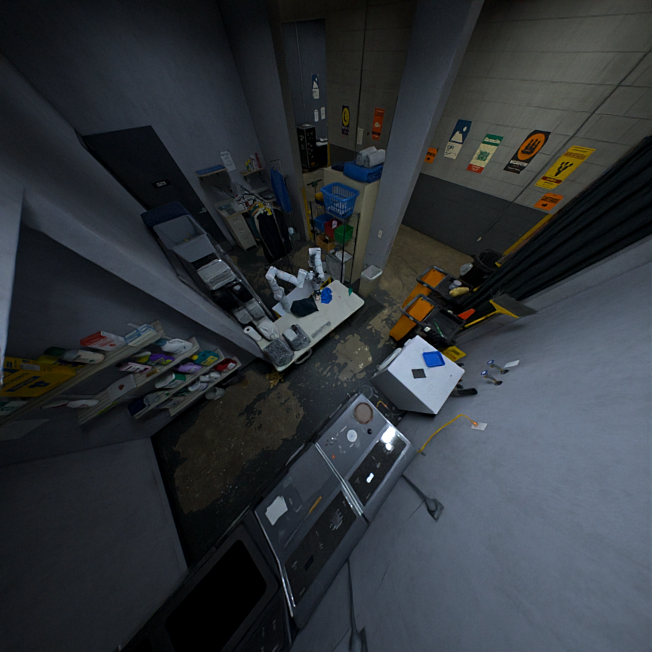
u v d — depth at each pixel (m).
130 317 1.137
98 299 0.968
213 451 2.127
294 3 3.556
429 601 0.680
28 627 0.940
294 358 2.001
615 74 1.884
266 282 3.654
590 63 1.938
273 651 0.838
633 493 0.507
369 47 3.150
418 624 0.655
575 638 0.418
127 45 1.966
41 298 0.825
